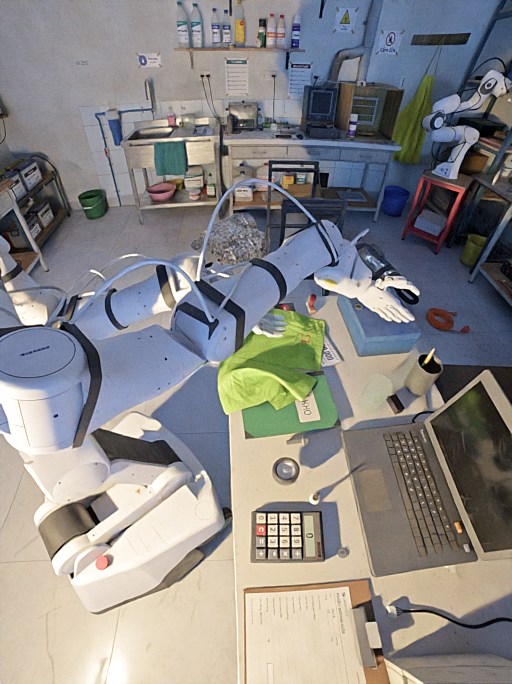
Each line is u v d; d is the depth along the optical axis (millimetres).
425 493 633
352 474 672
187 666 930
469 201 2483
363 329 877
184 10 2185
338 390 846
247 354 926
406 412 797
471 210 2649
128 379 342
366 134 2627
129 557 853
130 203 3356
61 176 3030
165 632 987
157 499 963
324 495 657
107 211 3274
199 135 2490
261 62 2454
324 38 2352
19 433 265
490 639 481
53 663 937
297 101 2704
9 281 551
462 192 2284
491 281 2205
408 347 914
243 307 469
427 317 2133
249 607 507
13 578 1080
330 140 2485
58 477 573
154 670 924
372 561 547
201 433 1556
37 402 249
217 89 2591
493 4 2311
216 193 3059
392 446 714
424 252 2767
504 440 535
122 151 2923
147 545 880
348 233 2939
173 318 470
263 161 3135
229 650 958
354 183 3355
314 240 577
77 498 656
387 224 3116
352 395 835
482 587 525
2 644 969
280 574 549
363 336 875
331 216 3178
